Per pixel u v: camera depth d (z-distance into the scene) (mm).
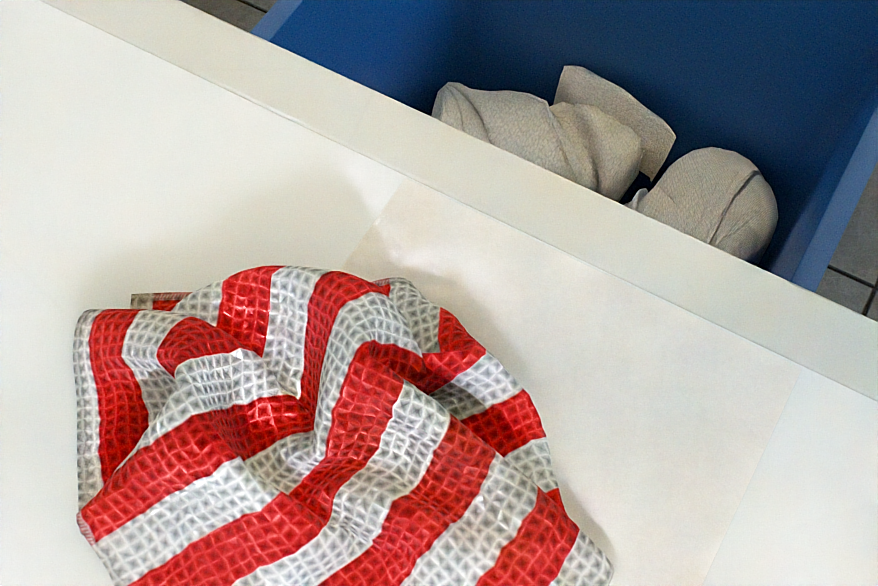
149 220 535
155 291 516
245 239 530
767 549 455
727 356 498
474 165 549
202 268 522
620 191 1216
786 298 511
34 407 488
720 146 1204
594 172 1204
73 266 523
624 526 460
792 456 475
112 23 596
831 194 821
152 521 449
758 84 1104
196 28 593
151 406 476
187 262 524
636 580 449
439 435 436
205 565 444
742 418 483
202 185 545
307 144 556
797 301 511
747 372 494
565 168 1172
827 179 969
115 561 451
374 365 429
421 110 1279
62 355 500
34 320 509
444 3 1192
